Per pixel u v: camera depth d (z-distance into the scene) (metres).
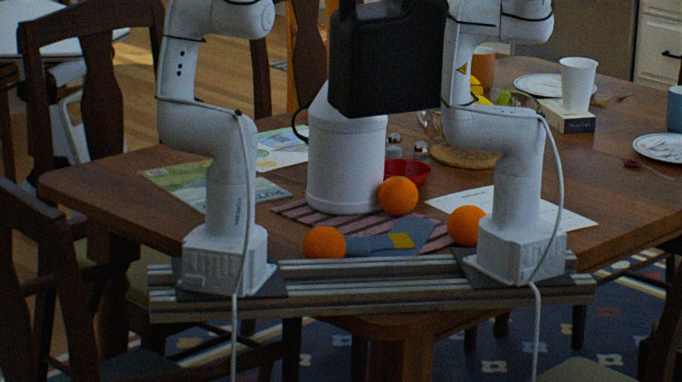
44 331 3.673
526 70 4.199
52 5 4.720
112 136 3.756
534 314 4.506
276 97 6.540
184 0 2.558
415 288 2.622
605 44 6.550
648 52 6.433
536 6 2.543
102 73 3.728
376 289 2.609
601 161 3.470
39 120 3.562
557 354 4.255
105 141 3.740
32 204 2.422
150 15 3.832
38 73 3.568
